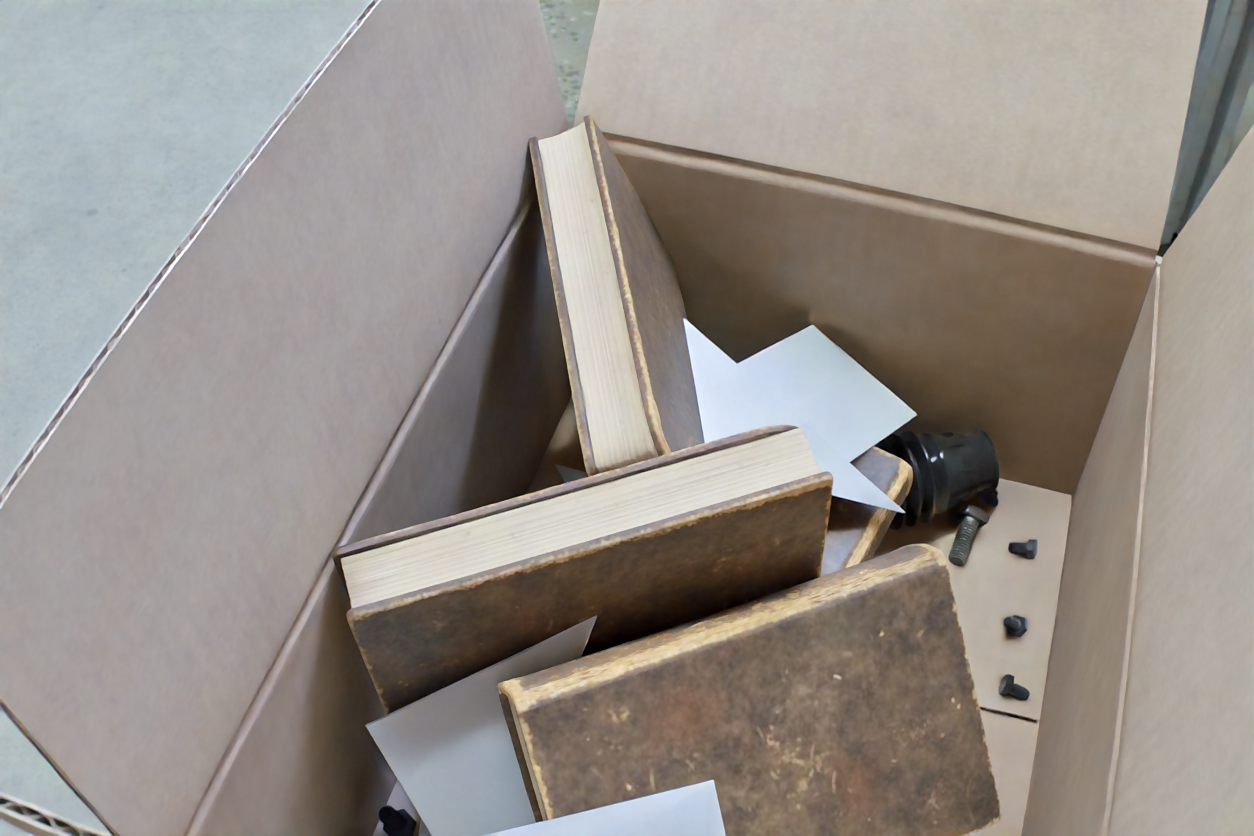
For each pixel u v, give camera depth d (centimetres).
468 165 57.4
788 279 69.5
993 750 64.9
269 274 45.0
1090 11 61.3
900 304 68.4
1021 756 64.7
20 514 35.3
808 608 53.6
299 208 46.2
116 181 92.7
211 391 42.8
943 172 63.3
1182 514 47.7
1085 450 71.5
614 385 54.6
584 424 53.7
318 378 48.5
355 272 50.1
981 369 69.8
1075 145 61.9
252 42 103.3
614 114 66.4
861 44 63.7
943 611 55.2
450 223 56.5
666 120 65.9
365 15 49.1
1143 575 49.2
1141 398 58.2
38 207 91.2
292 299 46.5
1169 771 40.6
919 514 70.1
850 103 64.0
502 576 49.4
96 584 38.4
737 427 62.6
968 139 63.0
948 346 69.4
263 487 46.0
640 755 51.5
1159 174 61.2
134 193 91.9
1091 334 66.0
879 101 63.7
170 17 105.9
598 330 56.2
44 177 93.2
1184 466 49.3
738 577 54.6
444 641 51.6
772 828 53.0
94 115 97.7
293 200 45.8
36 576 36.0
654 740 51.7
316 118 46.5
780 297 70.5
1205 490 46.4
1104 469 64.7
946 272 66.0
